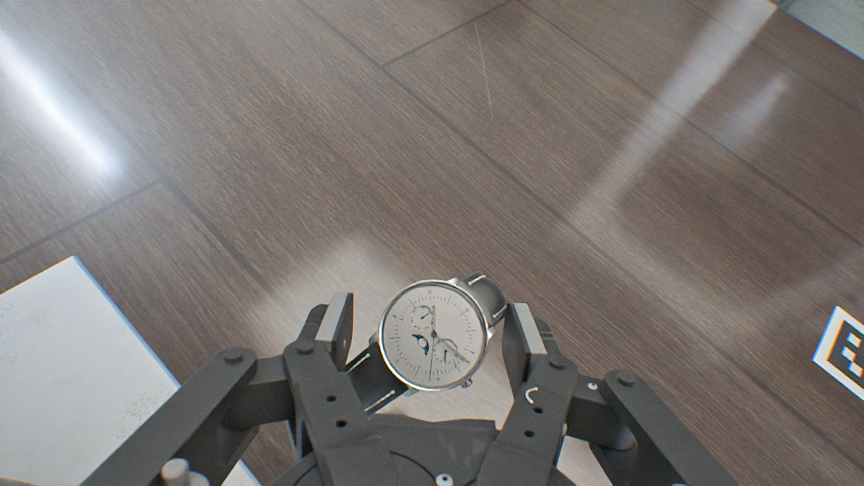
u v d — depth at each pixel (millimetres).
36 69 368
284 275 320
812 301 396
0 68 362
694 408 327
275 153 370
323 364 135
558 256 371
